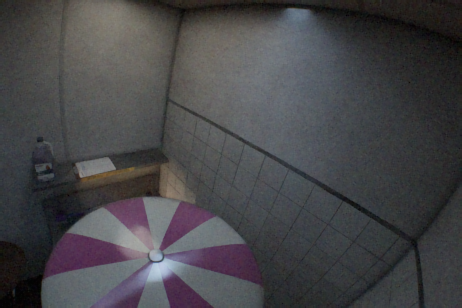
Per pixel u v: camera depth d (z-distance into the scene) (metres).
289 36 0.821
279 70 0.897
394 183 0.625
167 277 0.373
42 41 0.765
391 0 0.397
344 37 0.656
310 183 0.891
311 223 0.914
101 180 1.507
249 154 1.121
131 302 0.303
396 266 0.608
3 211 0.913
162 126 1.740
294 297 1.044
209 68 1.223
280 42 0.859
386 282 0.600
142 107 1.504
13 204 0.968
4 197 0.901
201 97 1.324
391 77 0.570
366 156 0.694
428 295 0.314
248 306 0.378
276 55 0.890
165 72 1.498
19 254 0.905
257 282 0.450
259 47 0.945
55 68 0.899
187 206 0.637
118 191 1.656
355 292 0.768
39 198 1.127
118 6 0.981
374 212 0.693
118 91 1.293
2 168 0.845
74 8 0.802
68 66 0.955
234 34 1.035
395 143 0.605
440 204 0.496
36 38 0.731
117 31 1.070
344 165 0.765
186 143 1.537
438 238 0.426
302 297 1.002
